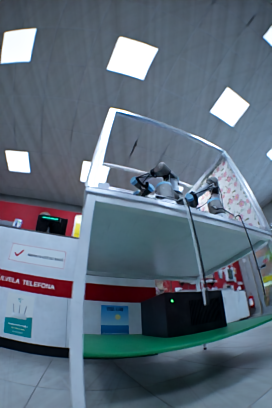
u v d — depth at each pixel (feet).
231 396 1.041
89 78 5.389
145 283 5.051
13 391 0.956
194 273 4.660
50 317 3.551
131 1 1.910
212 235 2.710
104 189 1.829
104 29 3.188
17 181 10.516
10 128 6.739
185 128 8.152
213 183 3.282
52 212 11.495
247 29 2.289
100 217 2.168
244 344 3.315
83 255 1.404
